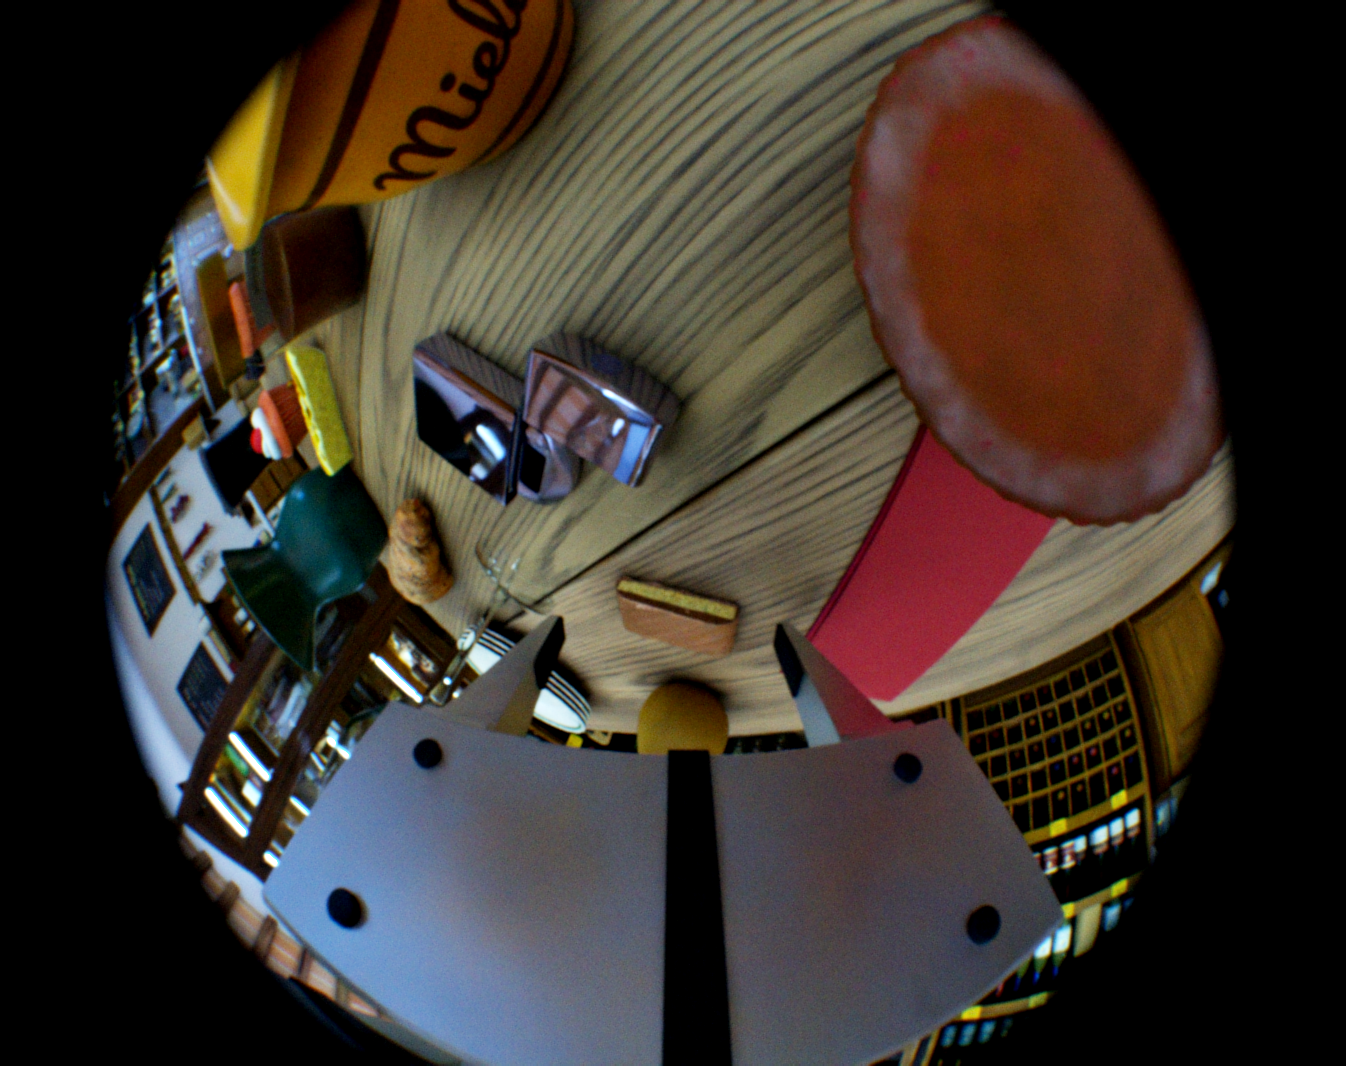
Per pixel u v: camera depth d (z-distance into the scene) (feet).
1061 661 2.810
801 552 0.436
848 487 0.357
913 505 0.326
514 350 0.387
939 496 0.306
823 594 0.467
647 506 0.477
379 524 0.904
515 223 0.281
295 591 0.612
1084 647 2.503
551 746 0.181
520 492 0.480
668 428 0.333
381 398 0.539
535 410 0.353
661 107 0.181
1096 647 2.283
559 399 0.334
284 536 0.602
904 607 0.415
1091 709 1.948
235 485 0.572
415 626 5.295
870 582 0.411
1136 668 1.355
